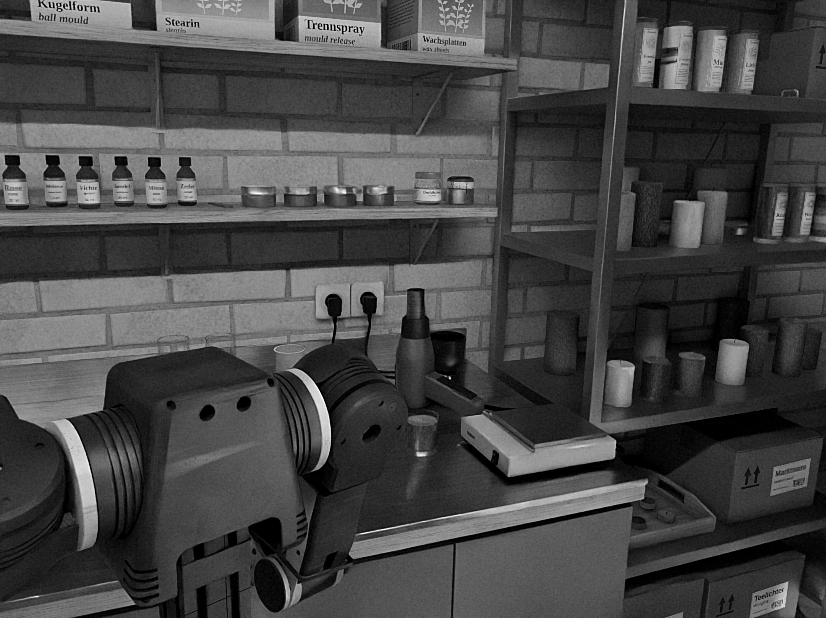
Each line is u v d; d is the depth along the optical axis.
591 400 1.384
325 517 0.685
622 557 1.180
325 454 0.615
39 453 0.475
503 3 1.598
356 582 0.990
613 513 1.149
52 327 1.391
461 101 1.612
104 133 1.349
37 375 1.387
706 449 1.759
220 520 0.539
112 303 1.424
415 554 1.018
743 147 1.960
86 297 1.403
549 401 1.532
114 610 0.875
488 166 1.675
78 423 0.506
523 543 1.091
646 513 1.750
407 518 0.992
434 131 1.604
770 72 1.603
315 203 1.410
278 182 1.495
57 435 0.503
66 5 1.116
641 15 1.740
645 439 1.974
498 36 1.611
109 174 1.368
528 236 1.650
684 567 1.740
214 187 1.449
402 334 1.378
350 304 1.613
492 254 1.735
